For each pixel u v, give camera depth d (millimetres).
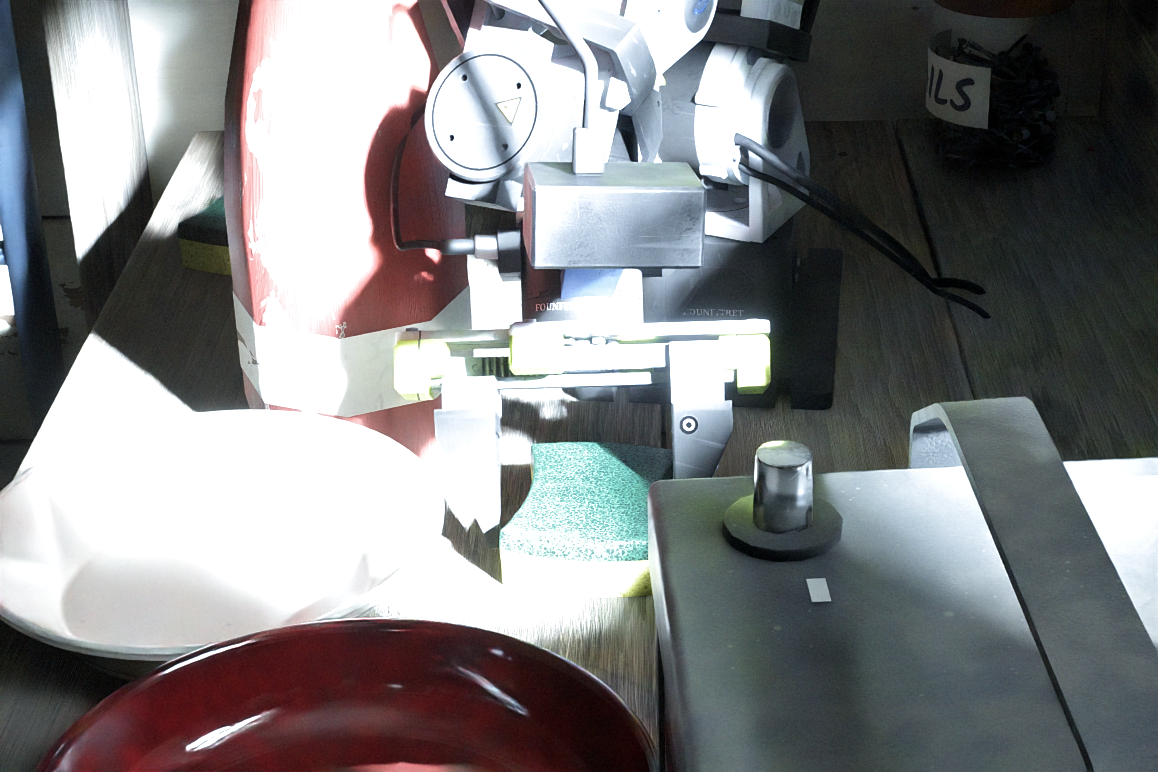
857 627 538
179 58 1551
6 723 855
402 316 993
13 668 889
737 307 1107
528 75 884
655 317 1117
